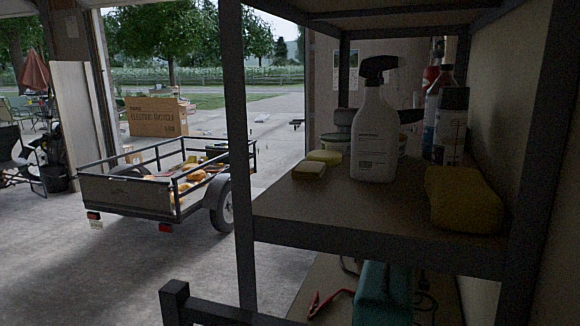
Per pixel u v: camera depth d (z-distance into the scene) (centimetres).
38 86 937.9
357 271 109.4
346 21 104.6
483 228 48.6
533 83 52.0
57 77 416.8
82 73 450.5
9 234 338.1
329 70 366.6
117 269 274.4
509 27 68.2
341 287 101.5
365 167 73.0
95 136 476.6
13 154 677.7
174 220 278.1
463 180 55.6
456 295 97.0
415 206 60.4
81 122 454.6
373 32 126.8
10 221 368.0
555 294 39.3
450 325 85.8
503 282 46.2
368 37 127.9
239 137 54.1
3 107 865.6
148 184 273.5
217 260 284.8
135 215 292.0
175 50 2162.5
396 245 50.4
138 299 237.7
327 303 93.8
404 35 123.6
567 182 38.6
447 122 73.2
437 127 75.4
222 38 50.5
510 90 63.9
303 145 710.9
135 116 828.8
